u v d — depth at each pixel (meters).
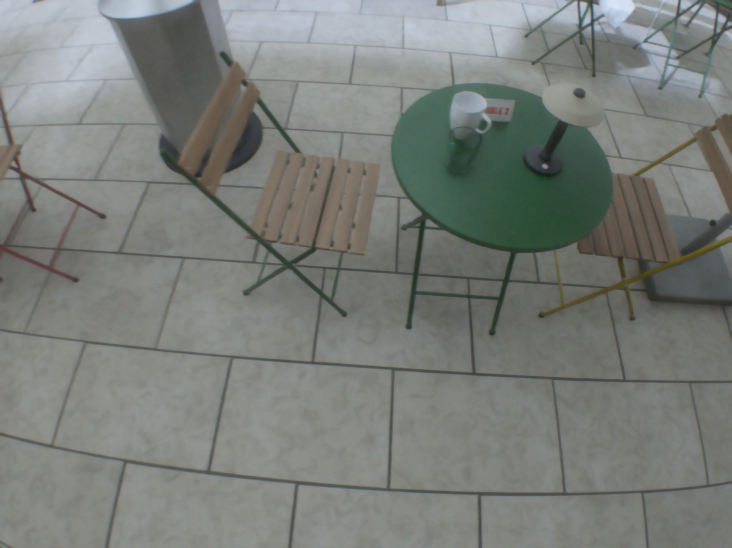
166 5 1.221
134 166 1.890
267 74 2.254
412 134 1.038
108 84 2.210
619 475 1.284
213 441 1.311
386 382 1.427
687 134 2.167
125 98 2.144
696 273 1.622
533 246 0.879
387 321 1.541
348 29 2.511
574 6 2.843
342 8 2.646
